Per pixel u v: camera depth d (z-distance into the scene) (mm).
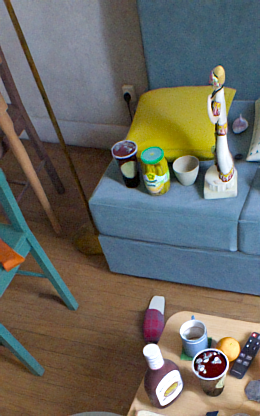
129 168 1642
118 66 2275
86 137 2651
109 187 1744
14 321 2031
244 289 1837
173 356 1317
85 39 2236
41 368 1832
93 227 2200
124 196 1702
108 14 2118
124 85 2329
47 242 2298
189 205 1619
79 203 2433
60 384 1805
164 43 1895
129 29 2132
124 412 1689
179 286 2005
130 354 1836
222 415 1188
